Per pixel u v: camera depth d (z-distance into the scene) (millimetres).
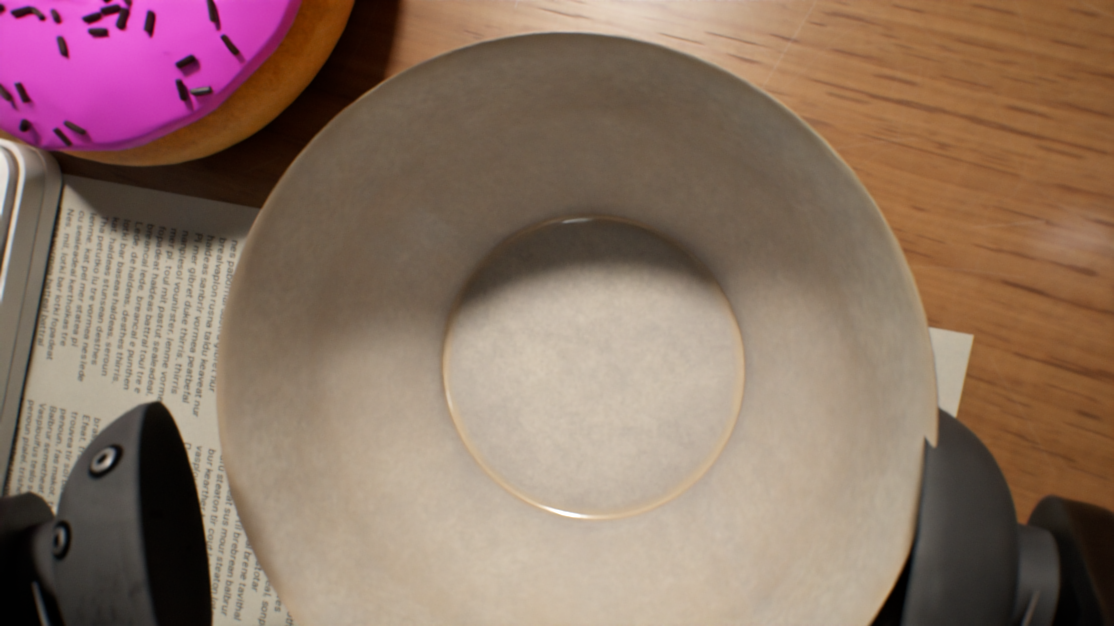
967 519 72
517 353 135
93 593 73
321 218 106
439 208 122
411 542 119
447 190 119
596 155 116
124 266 161
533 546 126
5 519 80
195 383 157
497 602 116
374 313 124
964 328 121
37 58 122
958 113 121
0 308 157
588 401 132
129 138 126
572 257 133
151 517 103
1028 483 119
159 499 104
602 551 124
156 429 100
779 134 85
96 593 73
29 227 159
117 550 73
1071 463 118
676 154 108
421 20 144
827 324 102
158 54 118
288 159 151
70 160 165
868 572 82
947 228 122
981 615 71
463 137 110
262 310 103
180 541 106
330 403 119
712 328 127
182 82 120
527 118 108
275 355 108
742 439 121
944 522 72
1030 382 119
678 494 128
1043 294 118
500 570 121
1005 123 119
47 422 167
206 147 136
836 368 101
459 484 131
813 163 83
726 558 110
